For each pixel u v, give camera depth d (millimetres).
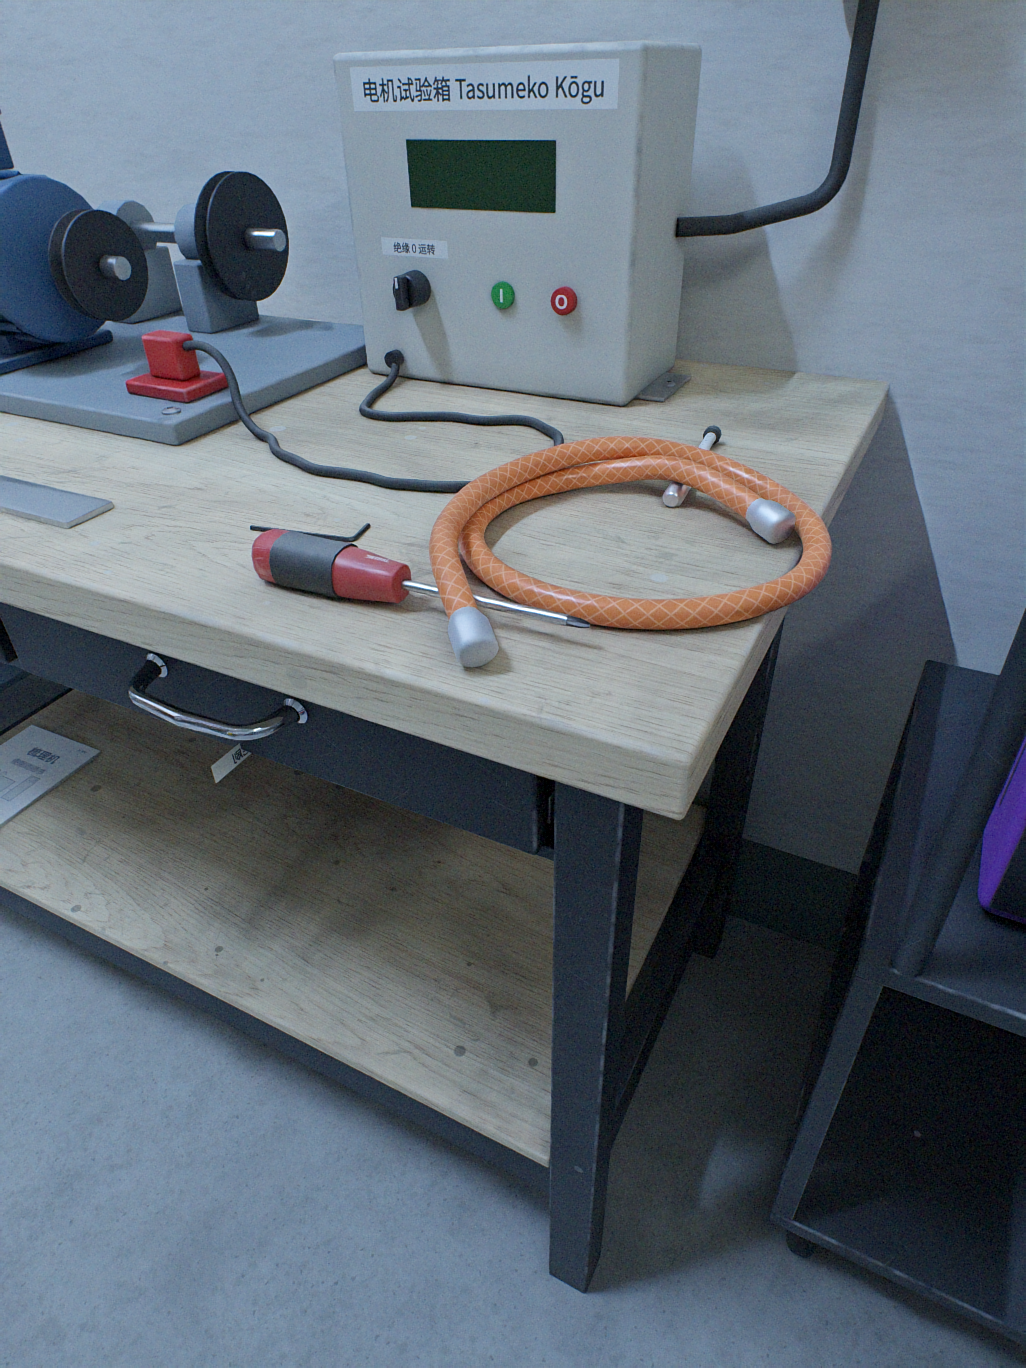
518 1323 879
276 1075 1105
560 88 646
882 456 854
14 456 692
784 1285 902
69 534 569
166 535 565
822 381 813
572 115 652
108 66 1020
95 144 1088
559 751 401
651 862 1061
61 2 1004
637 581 500
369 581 467
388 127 722
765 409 749
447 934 978
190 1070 1113
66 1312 896
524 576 473
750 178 779
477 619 420
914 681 965
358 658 440
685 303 862
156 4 951
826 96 722
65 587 523
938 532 868
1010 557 849
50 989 1217
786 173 764
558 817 514
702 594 486
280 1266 926
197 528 572
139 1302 902
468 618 420
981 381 780
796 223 781
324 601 488
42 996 1208
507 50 650
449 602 434
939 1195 831
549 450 583
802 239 785
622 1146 1022
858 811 1095
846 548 920
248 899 1026
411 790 564
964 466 824
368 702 447
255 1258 933
